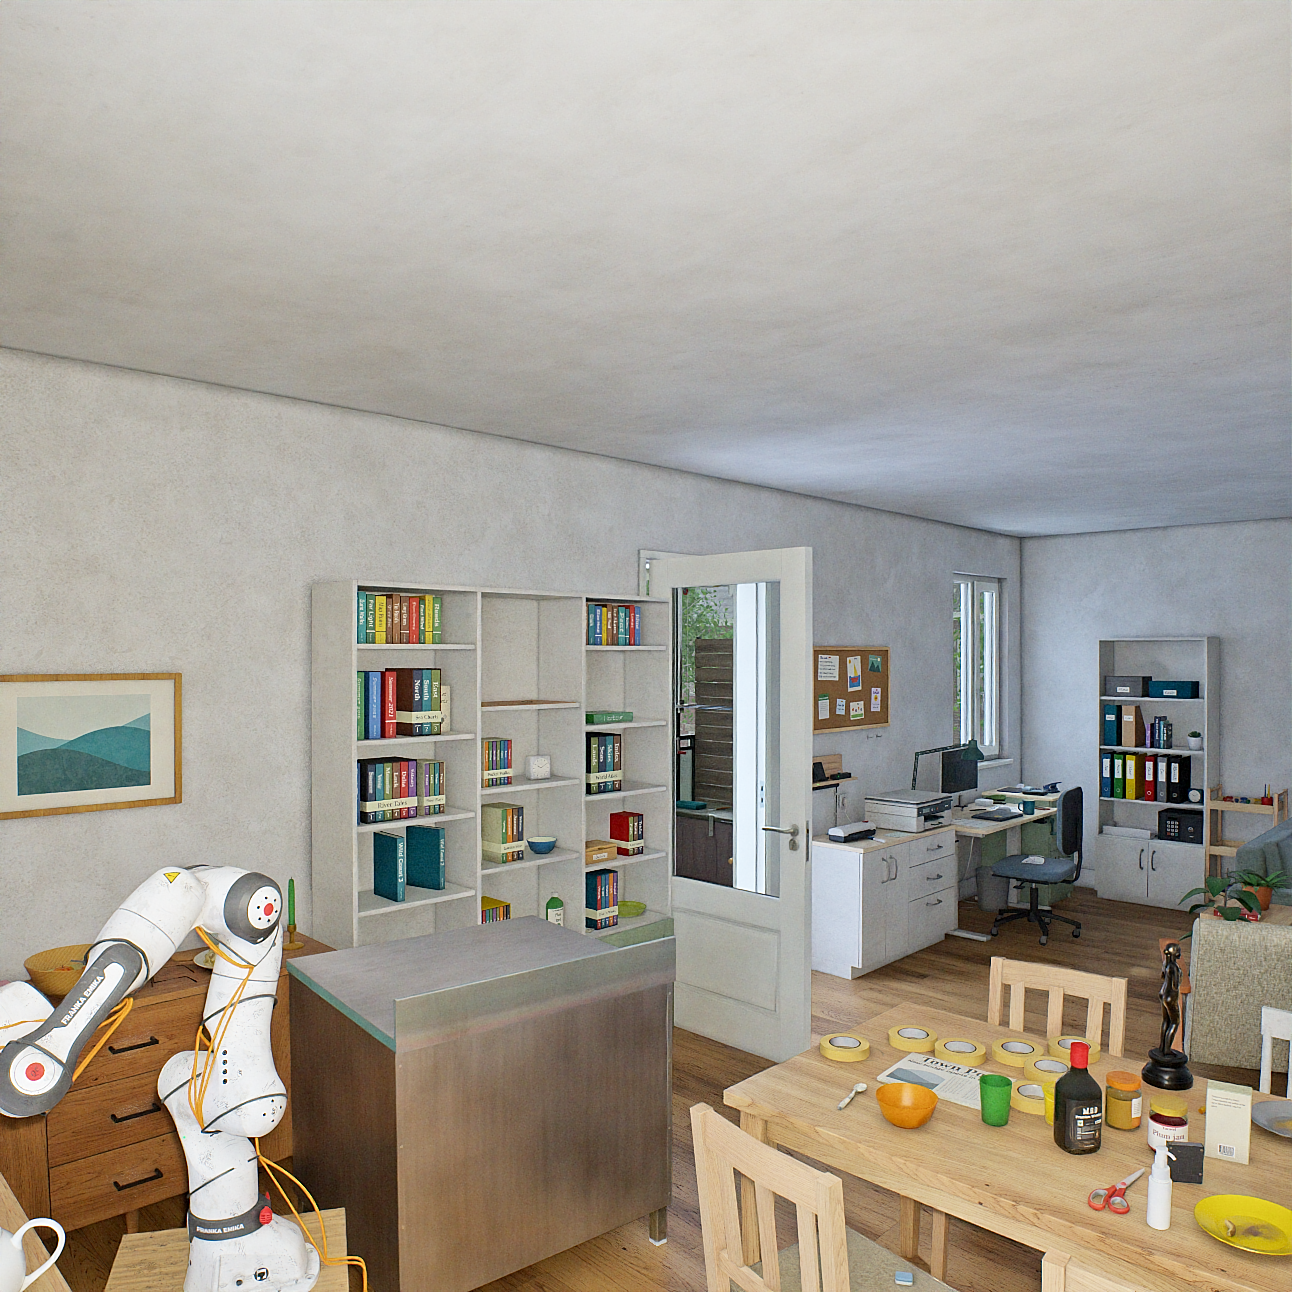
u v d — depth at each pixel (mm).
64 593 3040
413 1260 2417
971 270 2365
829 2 1367
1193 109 1614
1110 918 6601
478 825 3768
